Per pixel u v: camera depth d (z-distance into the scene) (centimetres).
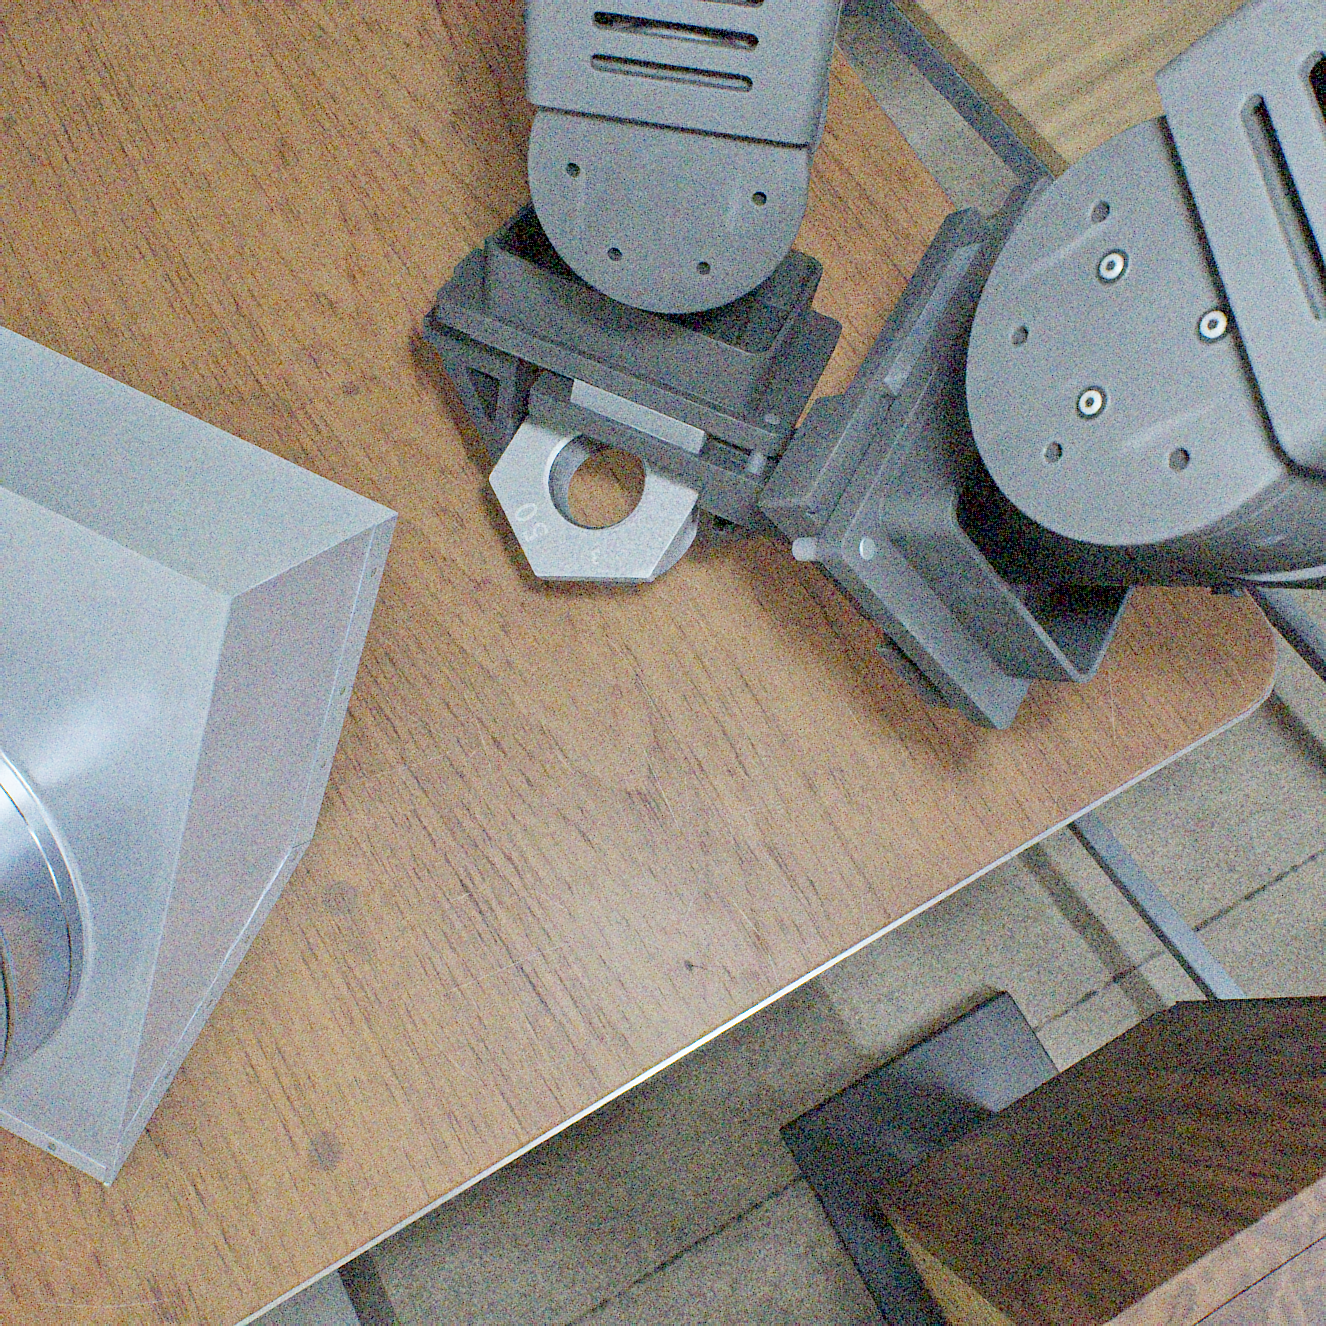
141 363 51.6
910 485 24.2
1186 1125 54.6
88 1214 42.2
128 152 54.6
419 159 54.6
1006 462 17.8
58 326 52.1
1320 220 13.7
